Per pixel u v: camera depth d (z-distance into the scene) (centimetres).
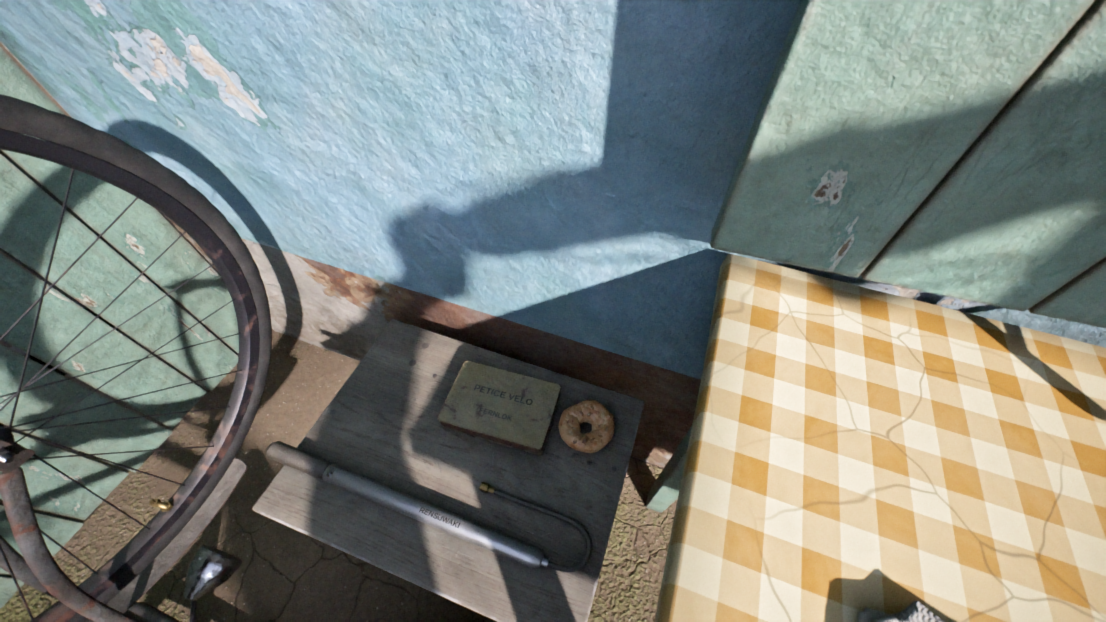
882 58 20.8
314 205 69.3
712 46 33.5
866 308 41.2
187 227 58.2
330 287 90.7
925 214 26.3
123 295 88.2
